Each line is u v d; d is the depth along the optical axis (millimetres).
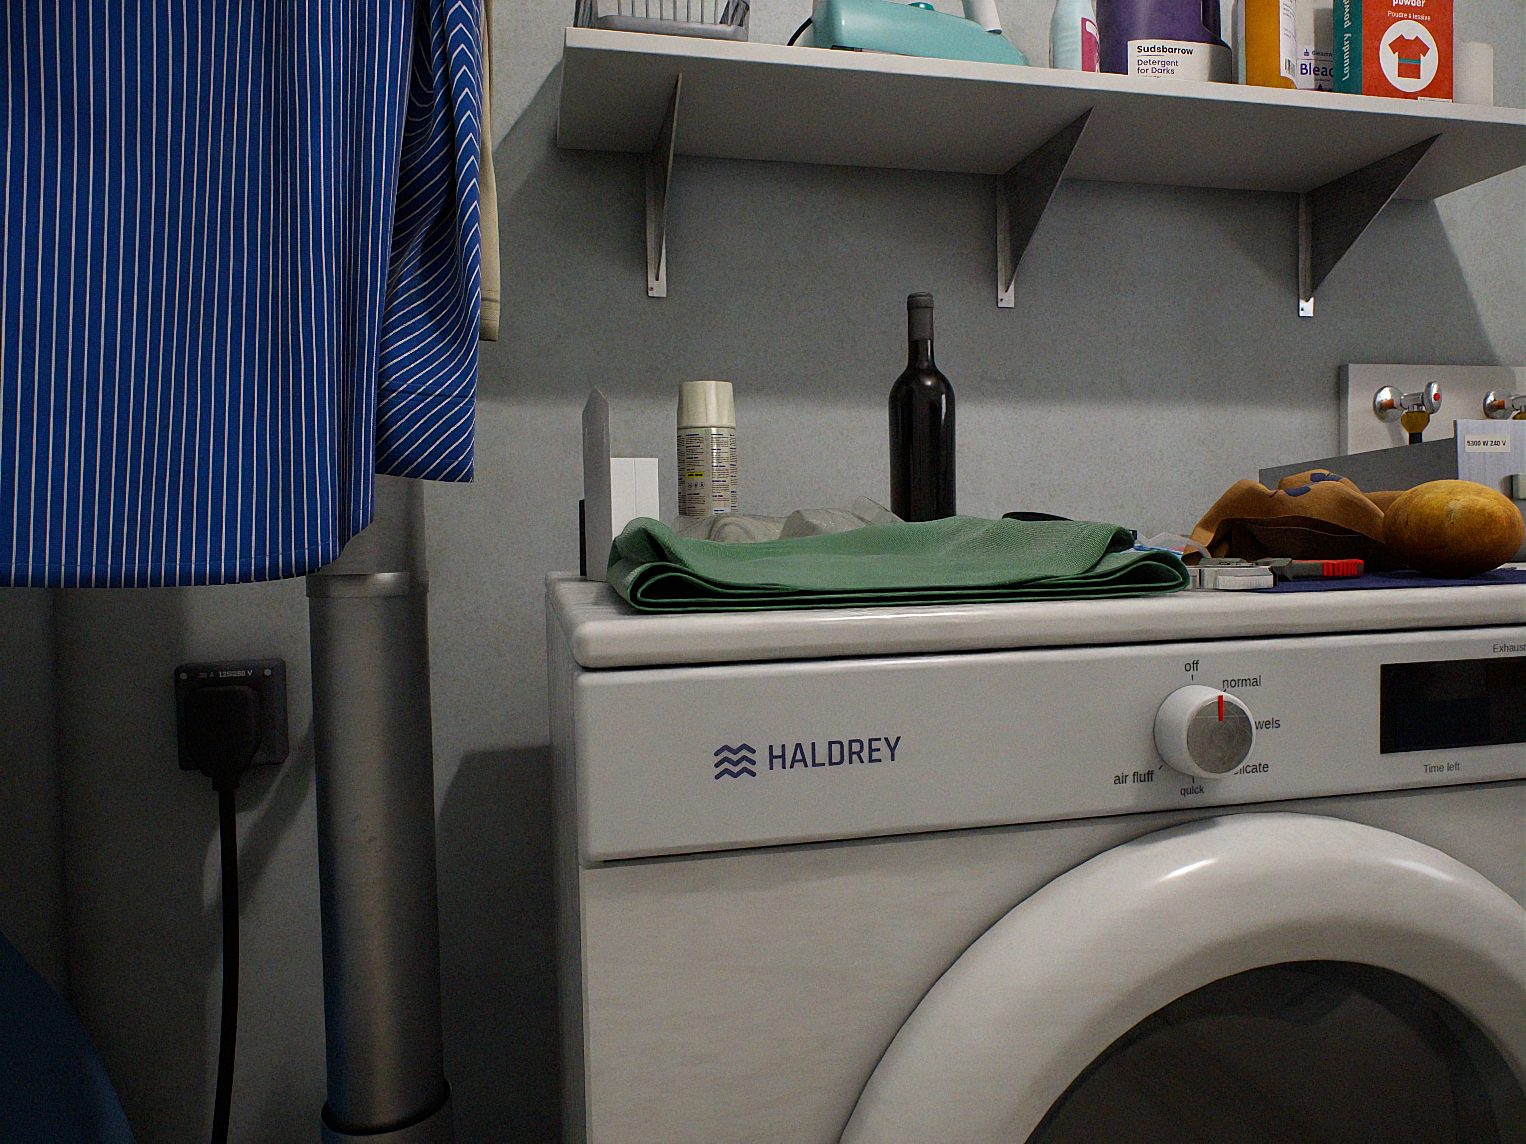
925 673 510
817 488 1401
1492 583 606
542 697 1329
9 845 1086
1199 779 547
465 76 722
